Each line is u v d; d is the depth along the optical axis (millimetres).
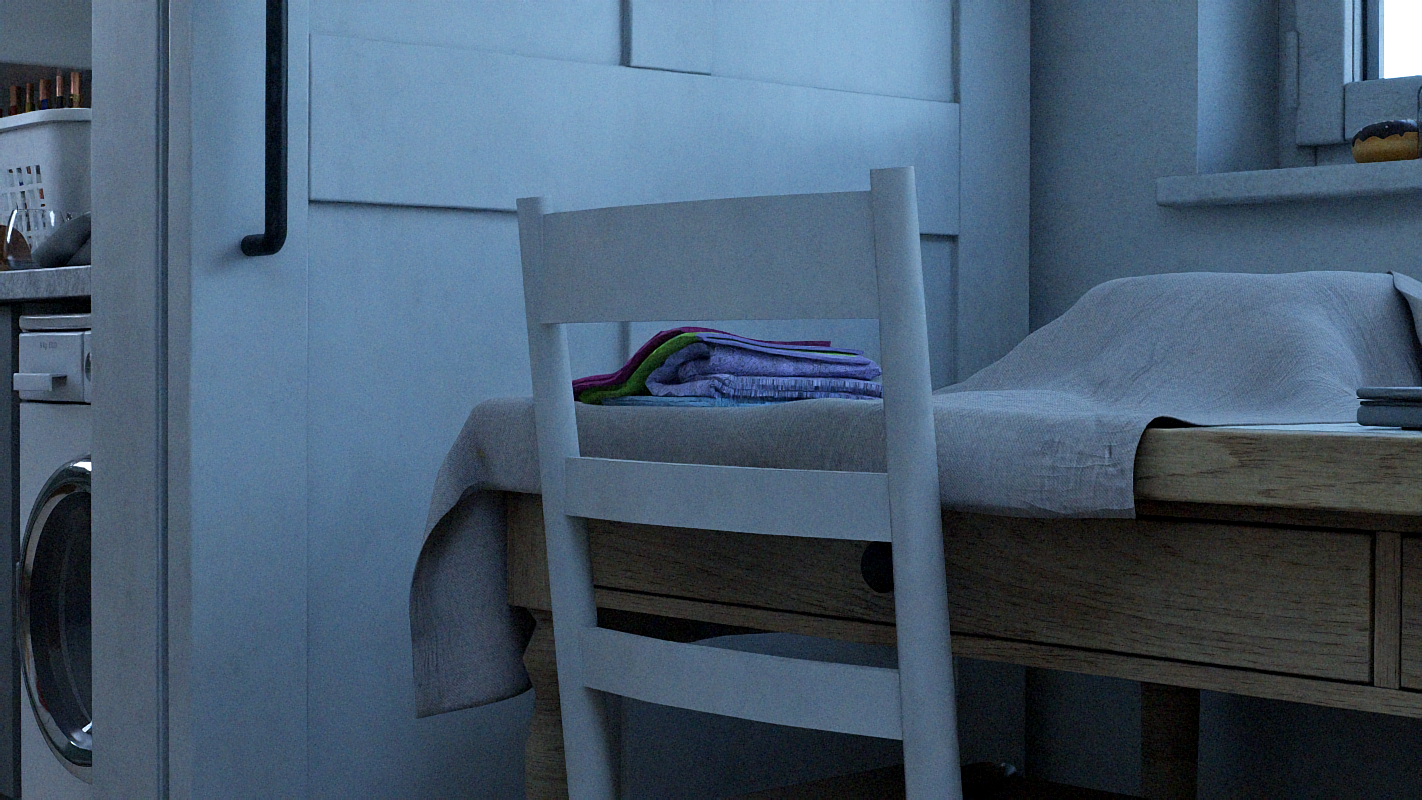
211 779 1868
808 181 2280
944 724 1363
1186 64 2389
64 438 3154
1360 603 1230
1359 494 1186
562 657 1612
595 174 2110
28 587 3150
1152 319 1732
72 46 4191
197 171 1851
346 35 1949
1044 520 1402
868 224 1354
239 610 1882
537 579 1772
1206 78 2387
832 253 1370
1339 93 2378
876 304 1351
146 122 1905
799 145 2271
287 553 1910
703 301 1440
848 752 2342
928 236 2404
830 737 2326
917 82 2390
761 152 2239
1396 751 2201
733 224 1419
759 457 1522
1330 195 2218
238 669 1882
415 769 2006
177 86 1863
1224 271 2354
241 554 1882
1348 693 1238
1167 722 2259
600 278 1520
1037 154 2548
